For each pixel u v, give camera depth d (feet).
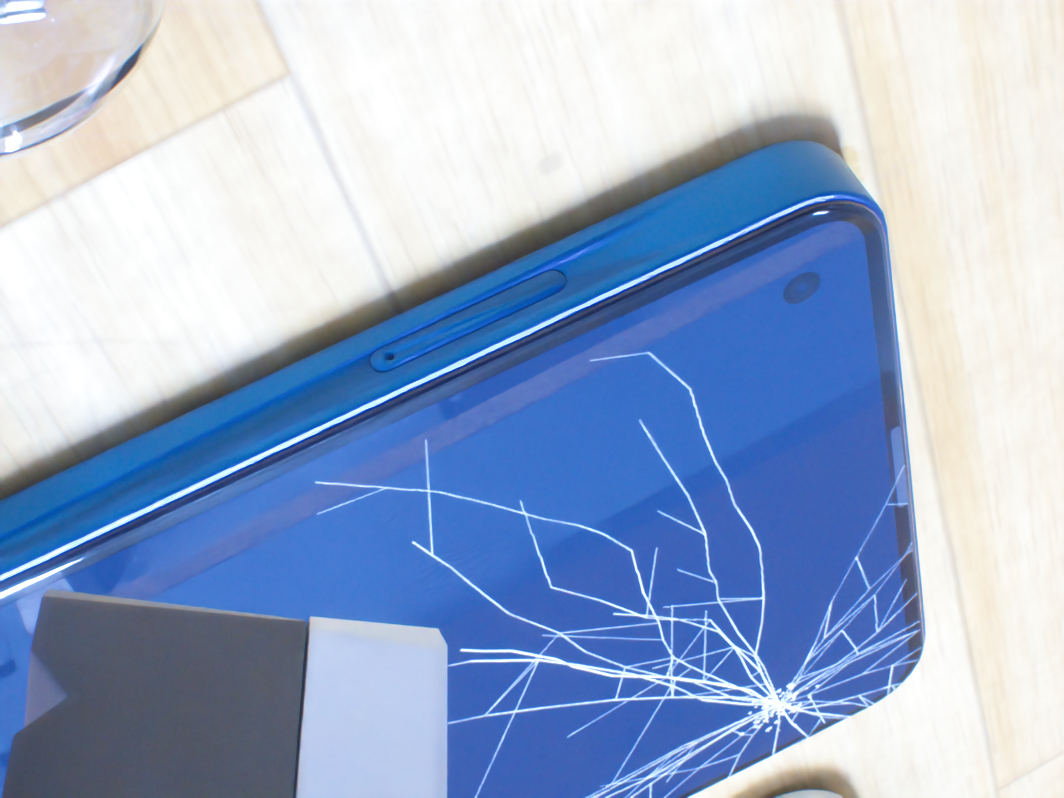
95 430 0.660
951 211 0.751
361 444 0.655
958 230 0.758
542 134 0.656
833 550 0.781
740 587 0.773
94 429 0.660
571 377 0.672
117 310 0.634
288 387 0.658
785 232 0.667
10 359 0.630
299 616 0.694
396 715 0.295
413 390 0.653
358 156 0.634
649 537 0.736
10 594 0.639
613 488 0.713
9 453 0.652
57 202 0.602
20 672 0.662
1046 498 0.884
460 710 0.757
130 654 0.297
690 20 0.651
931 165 0.732
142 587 0.658
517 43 0.631
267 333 0.663
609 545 0.730
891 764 0.968
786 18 0.665
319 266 0.654
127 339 0.643
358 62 0.613
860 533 0.780
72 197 0.603
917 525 0.860
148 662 0.296
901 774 0.978
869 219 0.678
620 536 0.730
